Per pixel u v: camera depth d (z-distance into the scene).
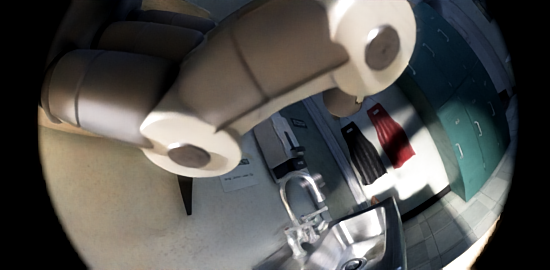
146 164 0.253
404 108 1.194
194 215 0.275
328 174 1.164
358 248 0.354
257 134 0.636
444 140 0.694
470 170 0.391
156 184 0.248
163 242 0.174
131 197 0.180
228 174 0.429
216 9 1.036
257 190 0.473
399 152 1.153
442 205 0.642
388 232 0.221
